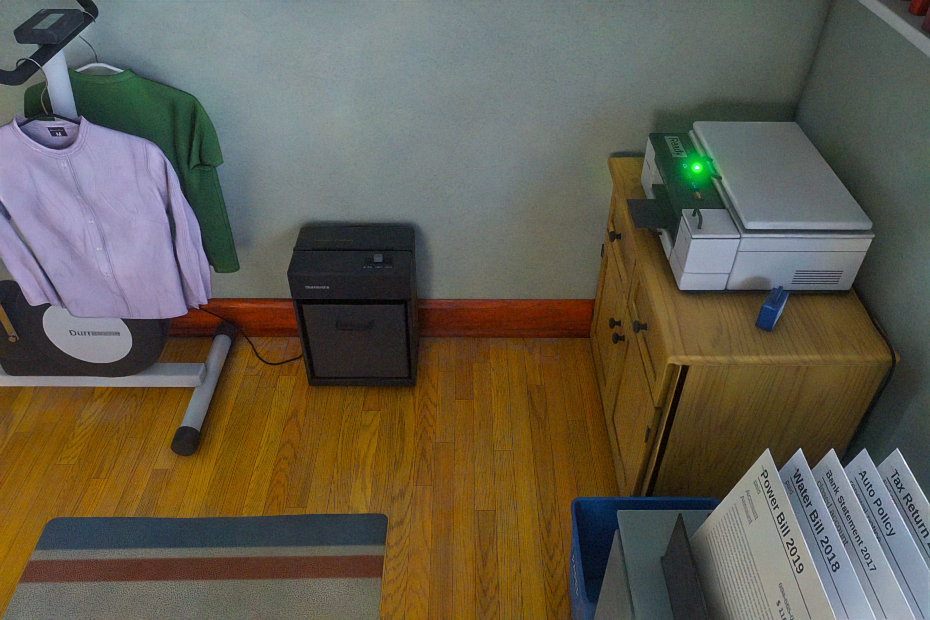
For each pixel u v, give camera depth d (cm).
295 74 192.4
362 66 191.0
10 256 175.7
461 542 189.6
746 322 150.1
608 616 119.4
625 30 185.1
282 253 230.3
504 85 194.5
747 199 151.6
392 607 176.1
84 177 161.7
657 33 185.7
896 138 153.2
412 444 214.0
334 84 194.2
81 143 156.3
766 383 149.7
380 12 182.1
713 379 148.9
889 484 87.9
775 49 188.4
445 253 230.5
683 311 152.6
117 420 220.2
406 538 190.4
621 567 109.8
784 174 159.6
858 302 155.2
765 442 162.0
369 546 188.0
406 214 221.0
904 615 73.0
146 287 182.4
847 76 172.8
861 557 79.9
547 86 194.8
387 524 193.4
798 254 149.6
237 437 215.5
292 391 229.7
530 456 210.9
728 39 186.7
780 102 197.9
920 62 145.2
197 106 181.4
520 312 244.6
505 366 238.8
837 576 77.7
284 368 237.5
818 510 82.5
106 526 191.9
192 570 182.5
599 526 169.0
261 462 208.7
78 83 176.8
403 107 198.5
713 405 154.0
